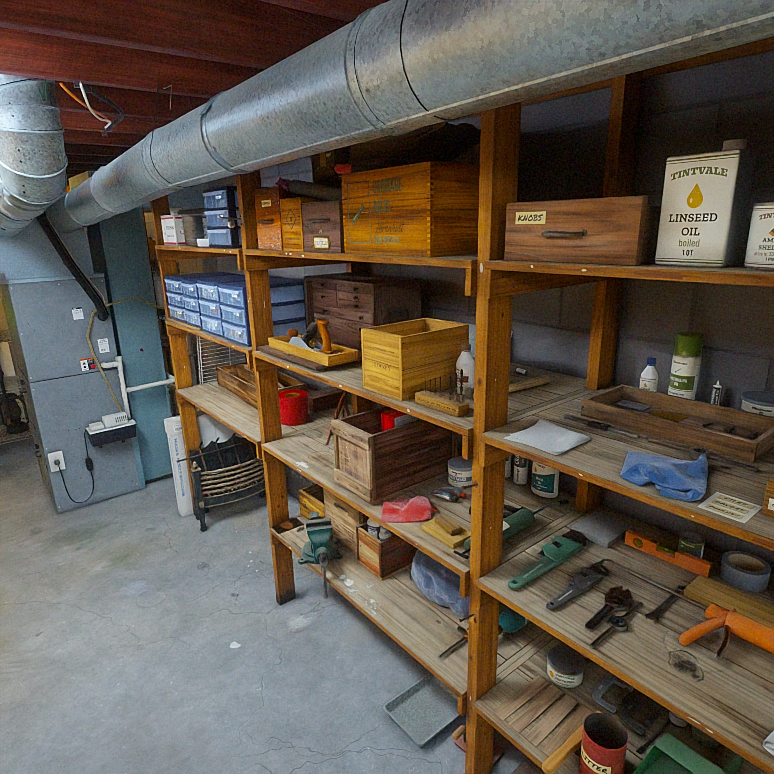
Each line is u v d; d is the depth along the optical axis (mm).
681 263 951
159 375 3840
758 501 986
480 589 1445
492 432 1339
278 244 1965
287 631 2480
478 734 1632
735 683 1110
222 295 2479
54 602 2717
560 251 1093
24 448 4665
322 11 1045
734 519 929
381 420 2056
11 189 1686
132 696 2157
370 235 1546
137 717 2064
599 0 534
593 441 1269
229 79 1725
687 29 512
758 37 507
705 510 961
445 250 1402
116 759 1903
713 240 902
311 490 2630
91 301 3421
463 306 2134
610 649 1206
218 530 3321
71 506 3602
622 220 983
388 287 2017
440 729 1942
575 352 1786
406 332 1785
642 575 1451
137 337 3695
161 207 2974
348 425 1877
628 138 1466
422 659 1735
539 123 1722
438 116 807
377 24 777
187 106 2041
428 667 1712
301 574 2881
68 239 3290
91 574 2930
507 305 1296
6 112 1521
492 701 1577
